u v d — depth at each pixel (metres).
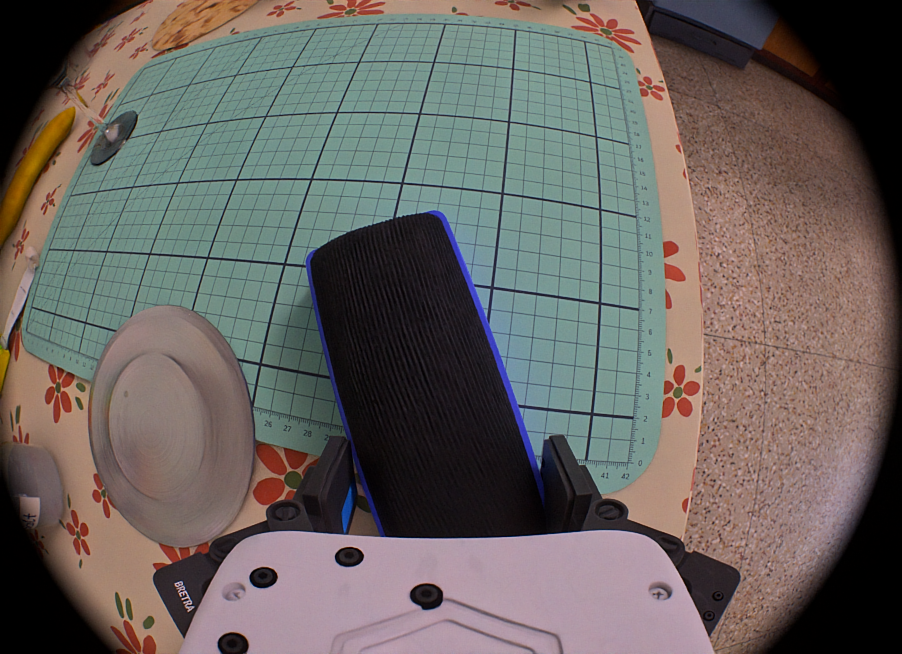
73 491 0.169
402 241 0.152
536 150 0.205
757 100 1.154
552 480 0.132
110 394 0.179
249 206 0.205
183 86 0.245
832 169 1.063
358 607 0.060
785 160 1.071
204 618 0.052
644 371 0.173
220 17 0.273
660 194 0.198
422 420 0.134
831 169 1.063
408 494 0.129
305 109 0.222
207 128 0.226
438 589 0.065
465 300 0.154
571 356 0.176
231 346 0.186
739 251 0.984
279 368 0.182
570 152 0.204
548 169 0.201
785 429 0.842
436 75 0.223
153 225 0.209
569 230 0.192
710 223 1.010
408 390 0.136
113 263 0.205
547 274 0.186
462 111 0.214
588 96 0.215
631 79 0.219
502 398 0.145
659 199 0.197
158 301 0.195
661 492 0.160
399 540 0.080
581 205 0.195
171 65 0.258
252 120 0.224
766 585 0.721
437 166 0.204
